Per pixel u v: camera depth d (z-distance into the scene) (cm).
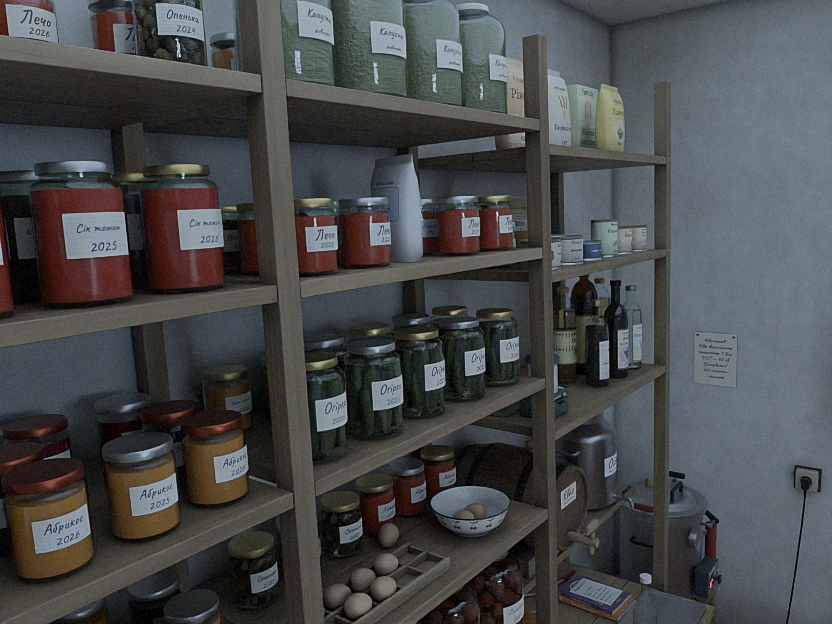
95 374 115.8
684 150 262.3
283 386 95.0
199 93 87.1
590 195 266.1
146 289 95.6
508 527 151.5
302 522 98.5
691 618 214.8
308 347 124.0
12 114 94.7
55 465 78.1
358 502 141.9
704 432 272.7
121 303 79.2
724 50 248.3
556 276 156.9
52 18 82.2
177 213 85.0
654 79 265.6
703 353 268.3
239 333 138.9
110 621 120.0
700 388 271.3
